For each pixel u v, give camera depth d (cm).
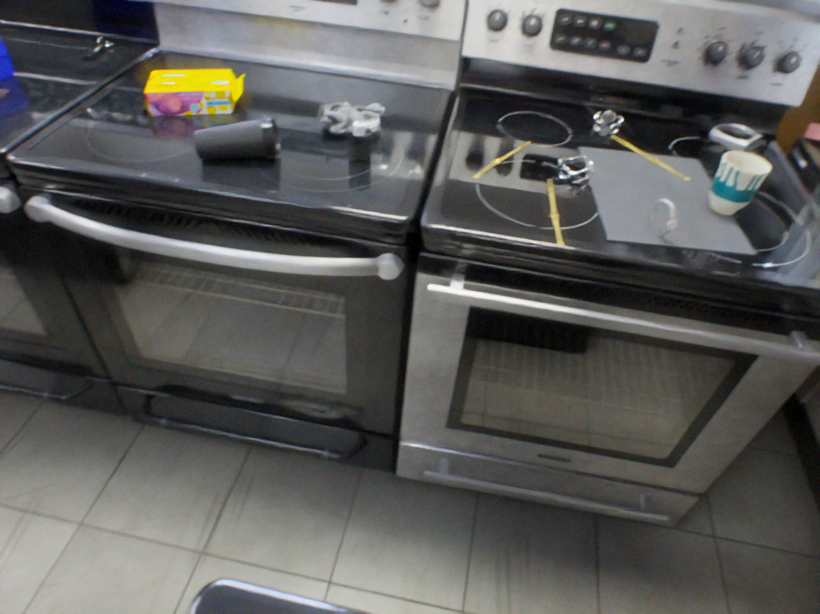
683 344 103.5
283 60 139.1
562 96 133.6
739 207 101.6
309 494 153.5
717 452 123.2
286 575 137.7
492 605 136.3
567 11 119.9
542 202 102.3
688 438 121.9
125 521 144.1
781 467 171.1
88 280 119.8
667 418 146.1
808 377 175.0
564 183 107.9
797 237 100.9
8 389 147.5
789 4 125.3
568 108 133.0
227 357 149.8
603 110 133.1
